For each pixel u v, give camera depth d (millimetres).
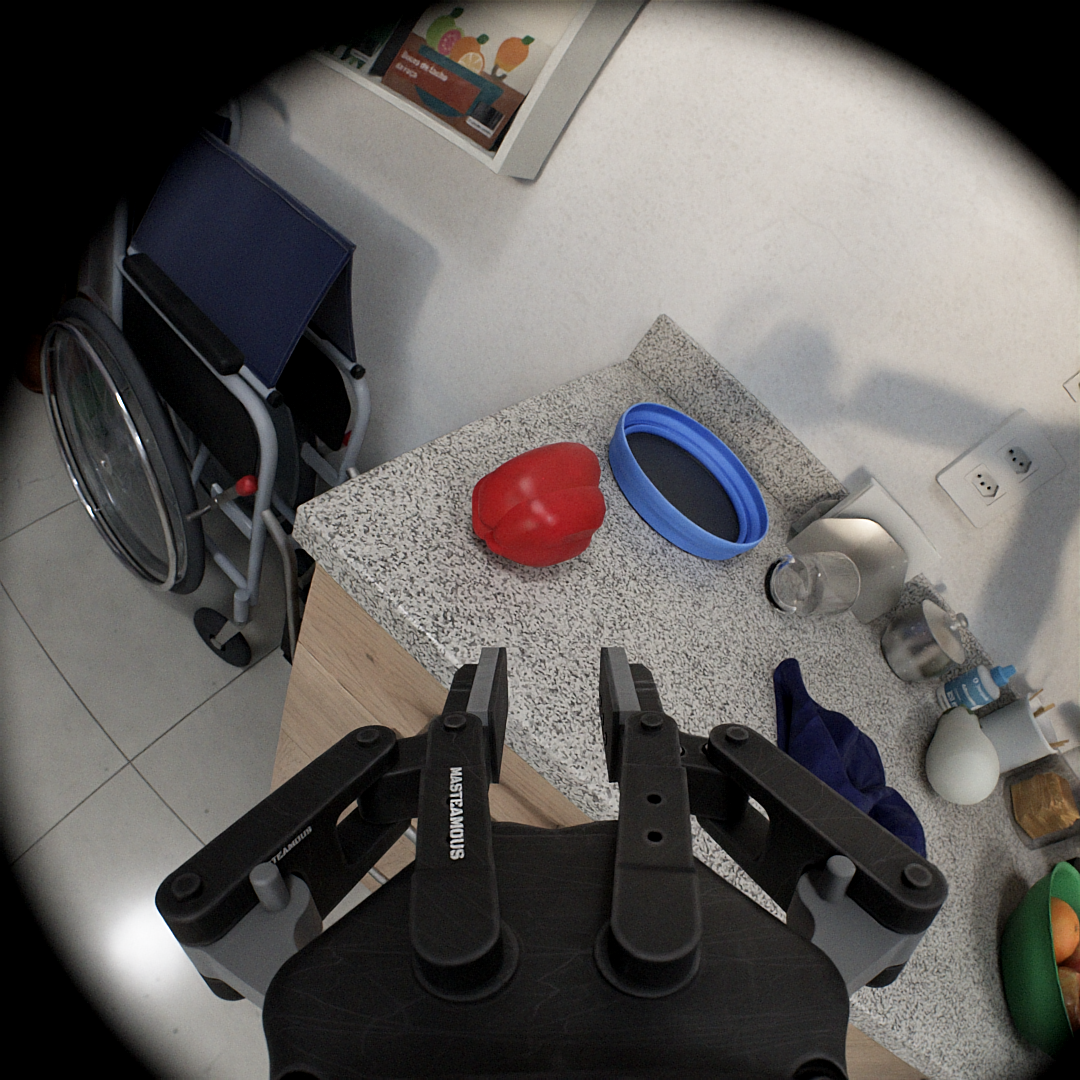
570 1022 61
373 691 438
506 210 613
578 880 83
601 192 556
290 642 878
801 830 95
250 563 796
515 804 429
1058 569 546
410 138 599
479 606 334
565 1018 62
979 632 635
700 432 576
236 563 1148
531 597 361
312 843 91
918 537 550
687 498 526
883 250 468
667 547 475
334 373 741
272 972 68
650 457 533
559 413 496
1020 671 632
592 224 583
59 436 845
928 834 477
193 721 939
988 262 426
